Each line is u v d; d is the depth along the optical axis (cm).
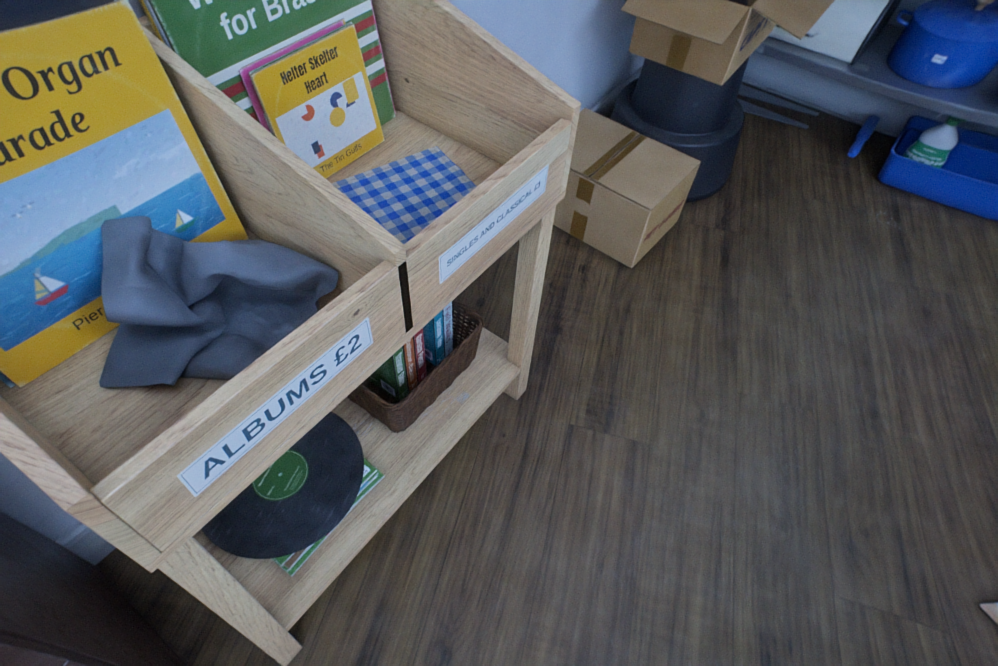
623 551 123.9
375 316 70.0
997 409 148.6
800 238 182.6
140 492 53.8
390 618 114.8
